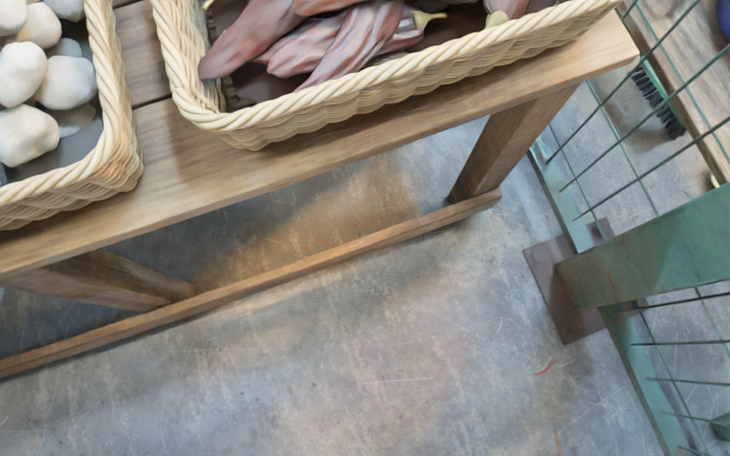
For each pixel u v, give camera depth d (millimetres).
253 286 923
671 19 848
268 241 1131
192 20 506
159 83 524
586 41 532
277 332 1063
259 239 1133
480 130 1215
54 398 1019
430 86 491
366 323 1067
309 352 1048
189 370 1038
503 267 1102
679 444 907
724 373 1012
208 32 544
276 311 1078
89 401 1017
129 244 1133
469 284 1091
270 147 498
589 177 1169
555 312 1059
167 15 430
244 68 488
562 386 1014
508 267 1102
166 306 911
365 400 1013
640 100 1233
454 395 1013
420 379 1025
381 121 505
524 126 679
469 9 499
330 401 1014
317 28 444
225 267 1112
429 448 979
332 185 1174
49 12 456
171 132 505
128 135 440
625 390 1007
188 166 492
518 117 673
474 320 1064
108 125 395
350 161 505
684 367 1019
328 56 432
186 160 494
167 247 1129
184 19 472
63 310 1083
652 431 978
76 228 472
